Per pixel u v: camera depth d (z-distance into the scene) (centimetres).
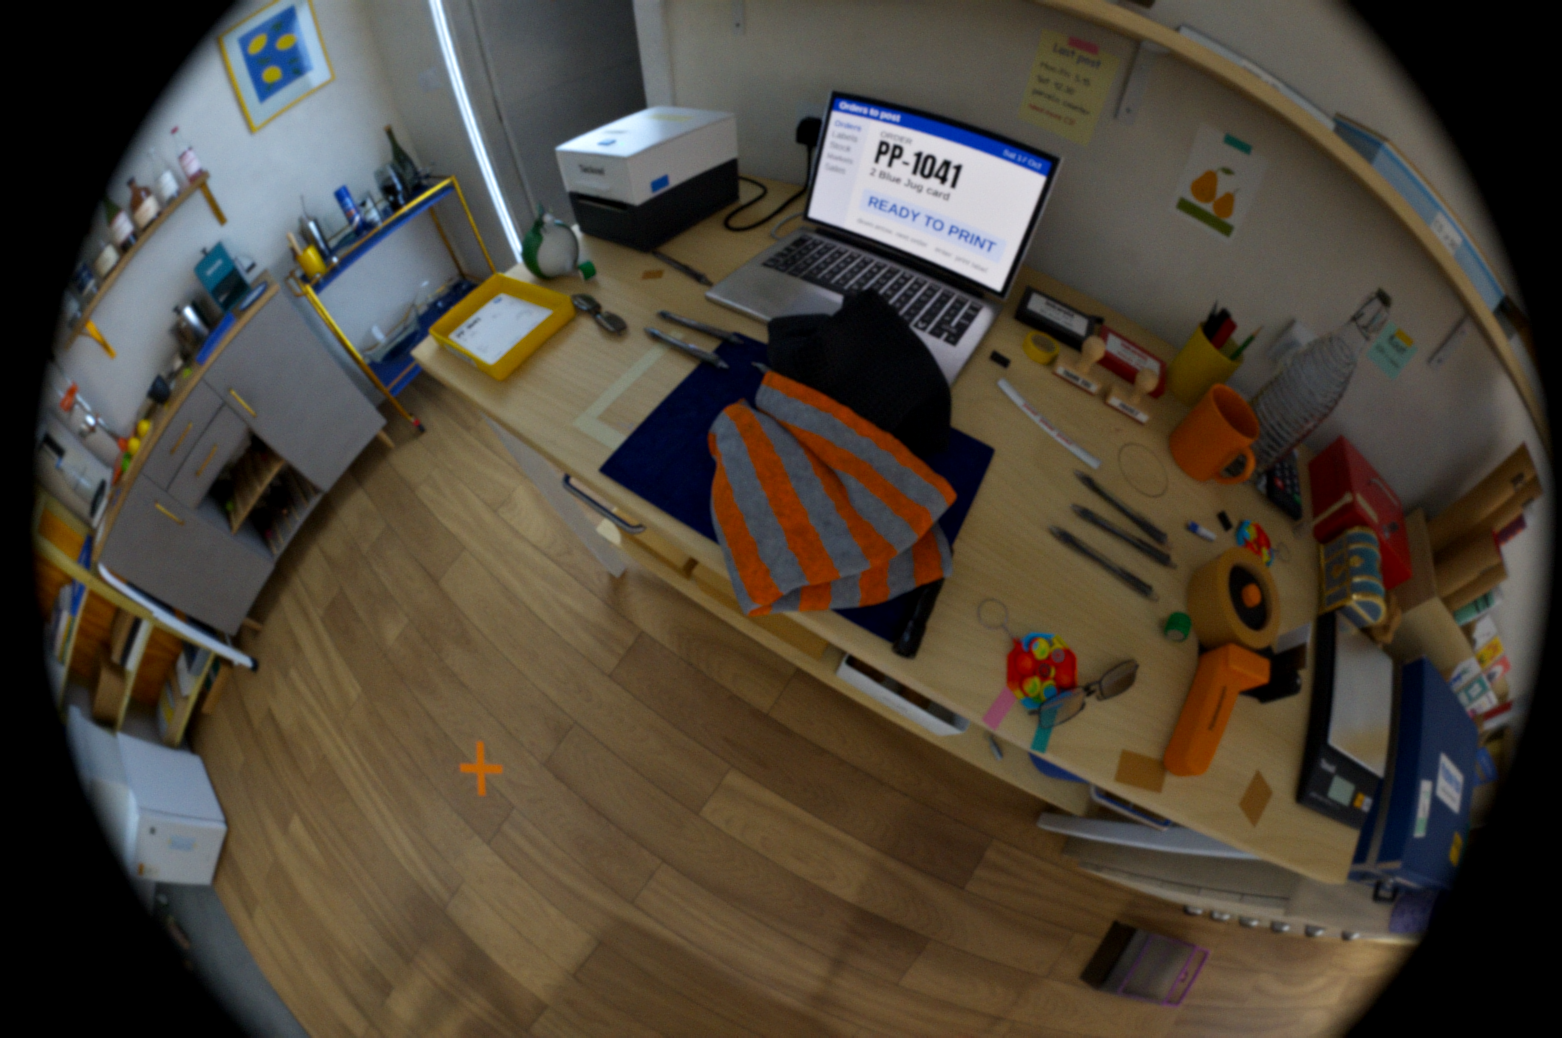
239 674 105.2
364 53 68.4
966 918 90.5
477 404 50.1
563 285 59.8
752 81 60.8
